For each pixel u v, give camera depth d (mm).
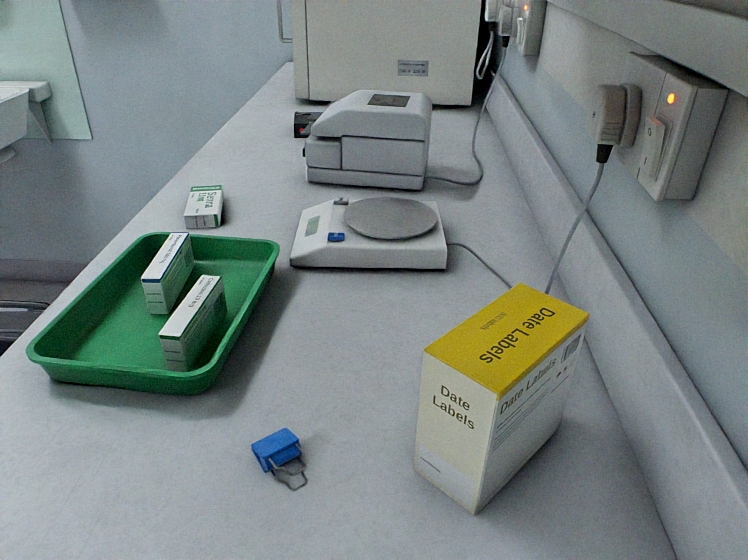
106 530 378
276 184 906
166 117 1899
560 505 403
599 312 534
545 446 451
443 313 607
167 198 852
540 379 377
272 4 1692
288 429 444
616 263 526
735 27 337
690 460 357
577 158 678
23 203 2109
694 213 401
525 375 351
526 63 988
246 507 397
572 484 419
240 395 494
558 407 440
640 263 489
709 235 380
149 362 523
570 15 729
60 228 2159
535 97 910
